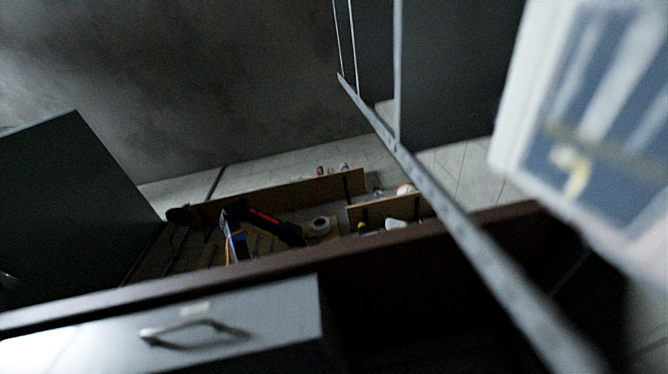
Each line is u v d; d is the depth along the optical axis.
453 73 0.359
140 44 1.678
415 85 0.363
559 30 0.175
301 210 1.561
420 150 0.440
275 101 2.042
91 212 1.219
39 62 1.668
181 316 0.421
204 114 2.034
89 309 0.442
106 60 1.710
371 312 0.606
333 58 1.890
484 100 0.393
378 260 0.460
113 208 1.349
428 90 0.370
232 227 0.778
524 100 0.217
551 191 0.215
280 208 1.570
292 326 0.370
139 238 1.506
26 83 1.735
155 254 1.483
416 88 0.366
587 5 0.154
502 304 0.687
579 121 0.177
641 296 0.443
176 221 1.219
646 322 0.444
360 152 2.056
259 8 1.637
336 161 2.008
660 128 0.135
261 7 1.635
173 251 1.418
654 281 0.346
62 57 1.667
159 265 1.396
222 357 0.353
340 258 0.440
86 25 1.578
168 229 1.673
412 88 0.365
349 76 0.956
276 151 2.343
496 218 0.432
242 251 0.724
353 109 2.175
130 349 0.390
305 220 1.472
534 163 0.226
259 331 0.373
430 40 0.327
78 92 1.813
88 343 0.413
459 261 0.502
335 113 2.177
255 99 2.010
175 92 1.898
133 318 0.437
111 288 1.272
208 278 0.447
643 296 0.440
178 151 2.213
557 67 0.183
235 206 0.838
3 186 0.895
